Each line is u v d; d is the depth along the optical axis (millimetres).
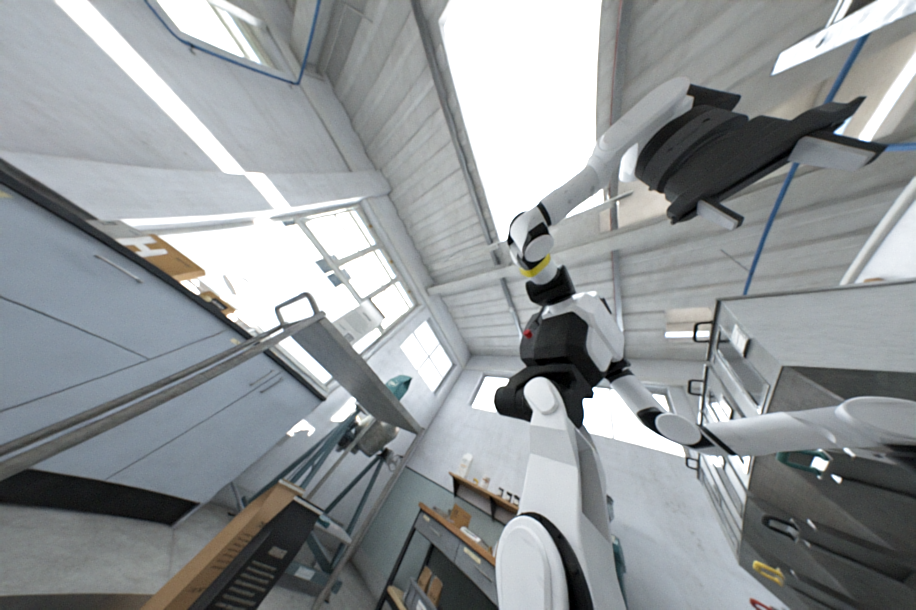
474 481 2606
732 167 332
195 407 1519
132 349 1390
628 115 417
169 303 1476
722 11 1703
